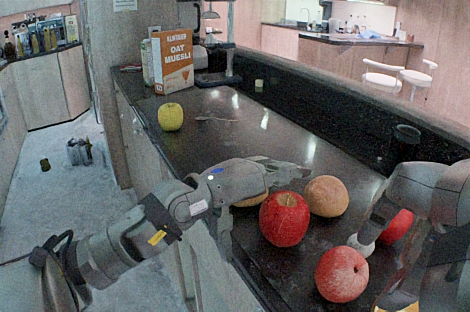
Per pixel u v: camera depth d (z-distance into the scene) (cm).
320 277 33.1
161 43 99.9
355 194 55.1
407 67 311.5
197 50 141.3
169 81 109.3
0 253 139.8
